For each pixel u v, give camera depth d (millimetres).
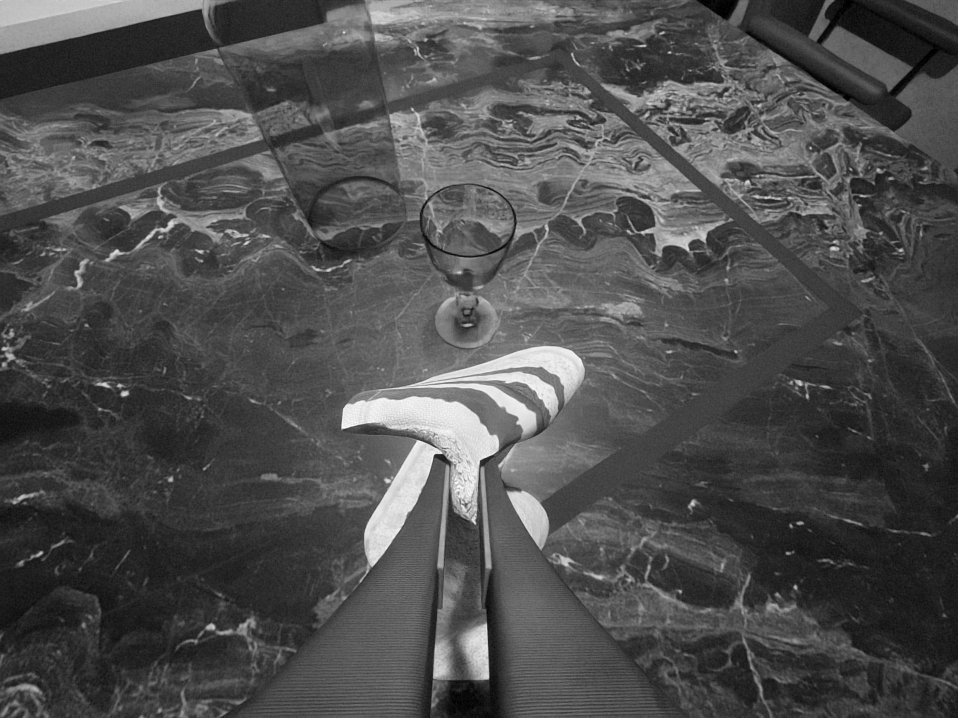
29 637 270
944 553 326
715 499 335
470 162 501
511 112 550
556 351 165
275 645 275
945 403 388
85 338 368
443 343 386
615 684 54
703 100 588
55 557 291
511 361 160
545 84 584
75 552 293
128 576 288
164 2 614
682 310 419
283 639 277
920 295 446
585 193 488
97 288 392
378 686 52
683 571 310
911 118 1475
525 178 494
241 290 400
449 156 504
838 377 394
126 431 333
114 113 505
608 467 342
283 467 327
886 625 301
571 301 416
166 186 455
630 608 297
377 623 60
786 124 573
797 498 339
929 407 385
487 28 642
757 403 377
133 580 287
